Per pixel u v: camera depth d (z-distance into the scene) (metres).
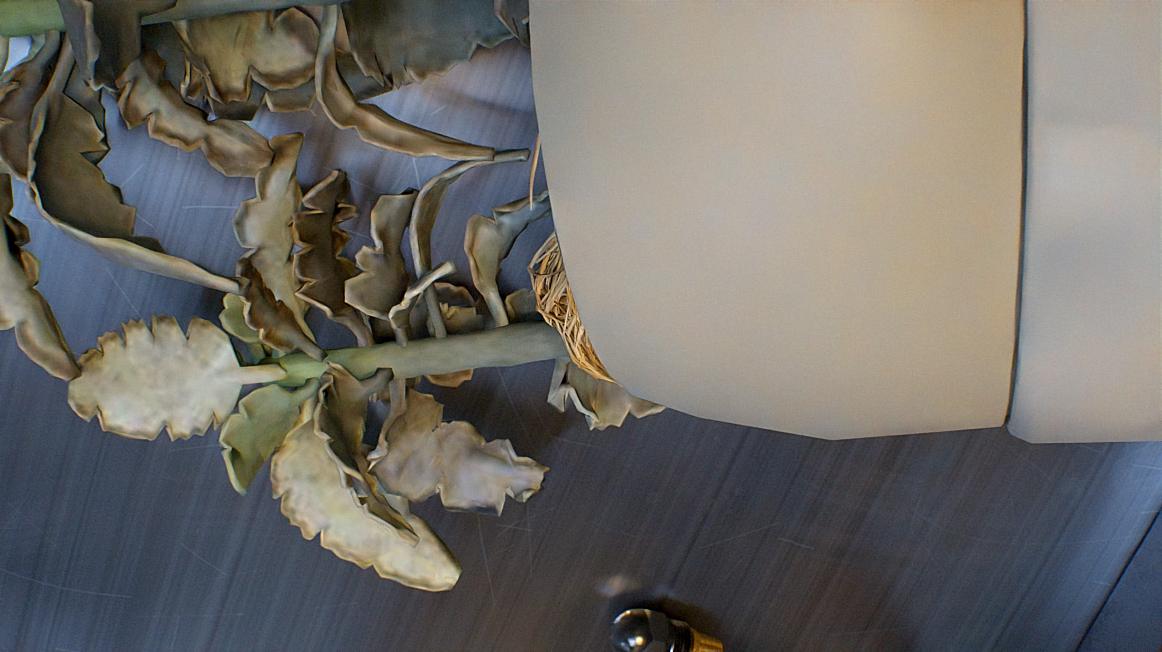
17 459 0.279
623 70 0.147
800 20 0.136
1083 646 0.367
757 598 0.336
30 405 0.275
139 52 0.195
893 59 0.135
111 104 0.254
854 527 0.334
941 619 0.353
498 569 0.316
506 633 0.324
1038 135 0.132
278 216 0.247
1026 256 0.141
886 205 0.142
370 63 0.213
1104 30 0.126
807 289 0.152
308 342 0.249
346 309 0.251
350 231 0.275
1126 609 0.355
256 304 0.236
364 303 0.244
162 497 0.290
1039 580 0.356
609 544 0.320
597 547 0.319
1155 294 0.138
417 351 0.245
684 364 0.173
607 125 0.151
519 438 0.303
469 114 0.271
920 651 0.356
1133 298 0.140
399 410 0.260
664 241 0.154
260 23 0.226
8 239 0.229
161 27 0.234
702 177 0.147
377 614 0.314
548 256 0.188
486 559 0.314
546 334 0.235
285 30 0.228
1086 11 0.126
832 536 0.334
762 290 0.154
